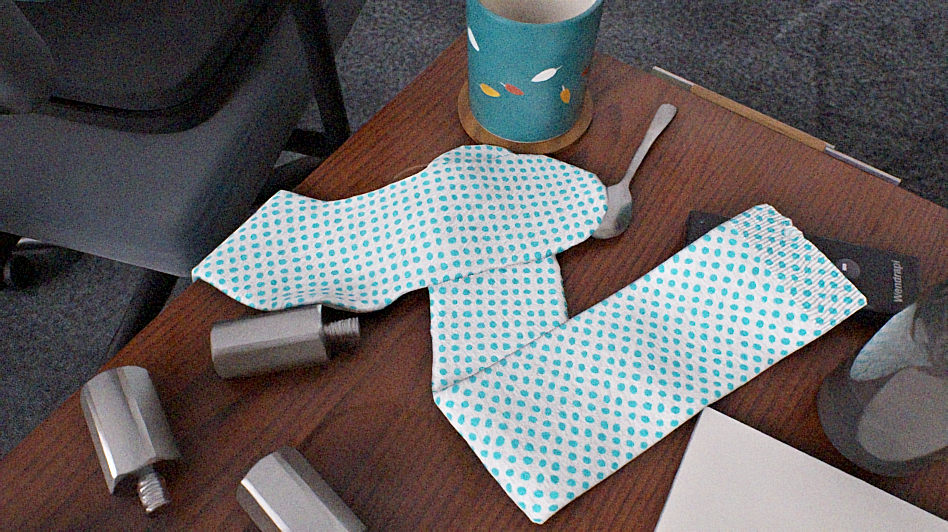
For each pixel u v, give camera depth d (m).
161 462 0.323
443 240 0.393
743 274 0.378
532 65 0.395
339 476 0.345
